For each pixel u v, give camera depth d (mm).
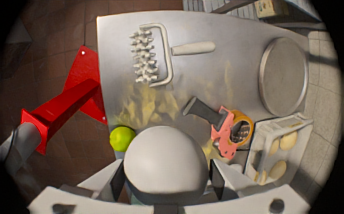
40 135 409
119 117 417
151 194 85
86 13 1000
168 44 348
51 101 573
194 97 396
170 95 419
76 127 1283
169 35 370
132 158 93
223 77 424
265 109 481
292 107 482
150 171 85
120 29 348
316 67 425
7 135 1157
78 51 1078
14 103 1082
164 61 389
